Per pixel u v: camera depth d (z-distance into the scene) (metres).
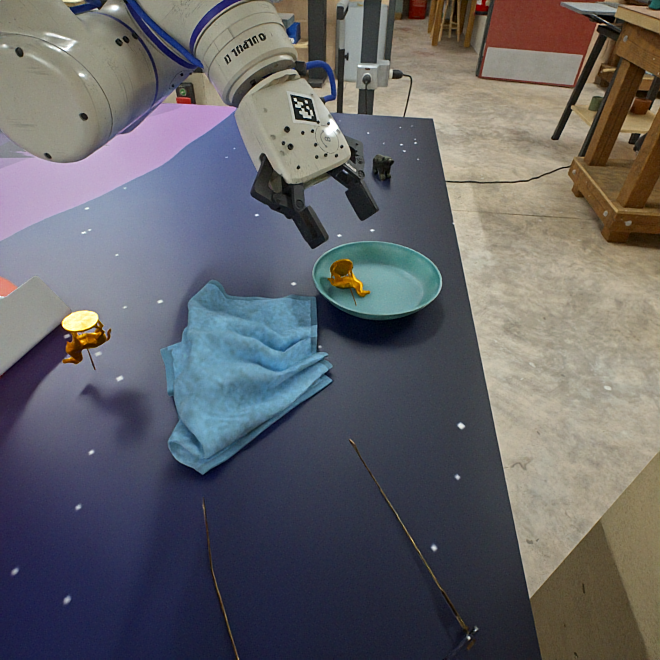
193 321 0.417
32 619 0.274
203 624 0.274
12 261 0.561
